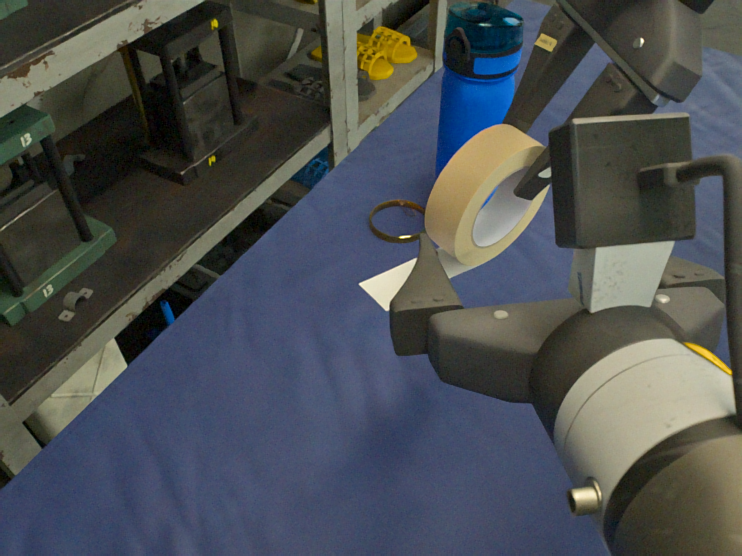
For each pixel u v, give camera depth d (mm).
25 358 918
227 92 1199
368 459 525
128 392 568
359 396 566
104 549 474
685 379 189
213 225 1117
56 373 926
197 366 587
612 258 219
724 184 170
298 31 1834
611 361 207
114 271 1034
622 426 186
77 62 760
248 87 1408
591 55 973
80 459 524
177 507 497
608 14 351
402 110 867
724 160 170
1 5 753
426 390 570
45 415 1105
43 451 528
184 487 508
